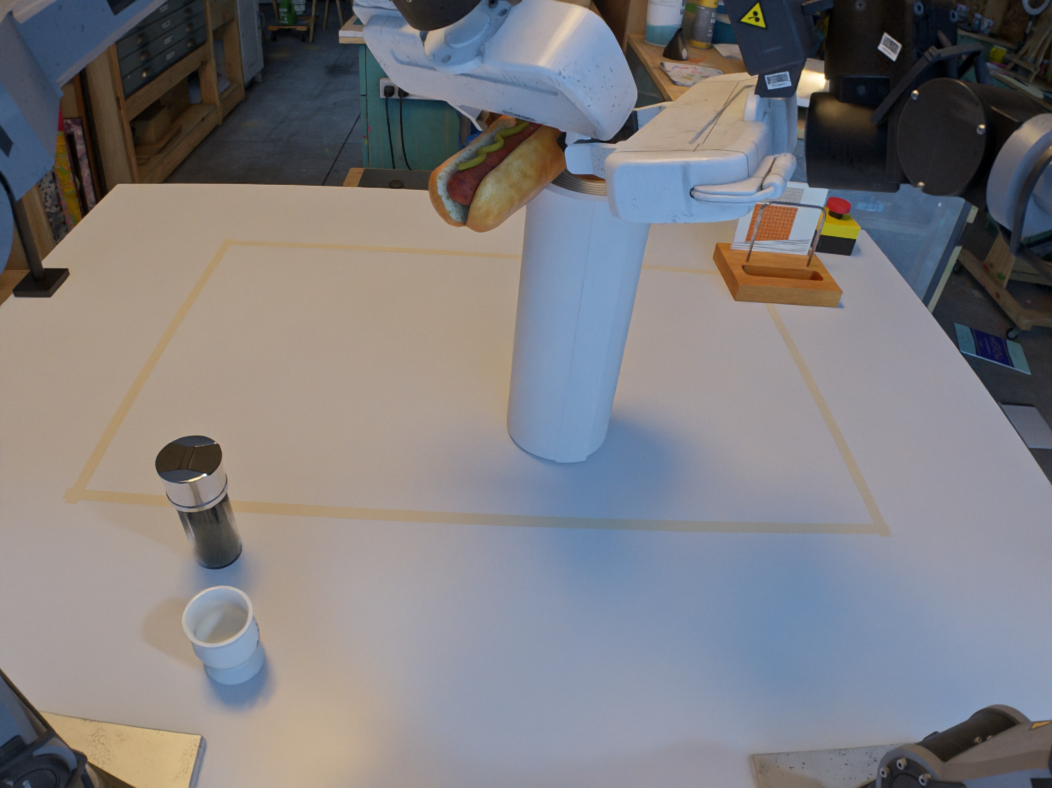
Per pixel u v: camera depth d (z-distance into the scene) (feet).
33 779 0.992
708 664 1.784
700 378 2.705
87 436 2.225
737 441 2.448
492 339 2.794
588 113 1.314
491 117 1.726
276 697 1.627
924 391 2.766
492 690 1.694
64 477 2.081
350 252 3.238
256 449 2.248
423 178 5.230
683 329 2.953
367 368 2.602
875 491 2.305
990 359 7.910
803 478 2.331
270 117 12.149
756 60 1.139
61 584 1.790
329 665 1.707
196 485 1.655
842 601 1.955
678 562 2.033
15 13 0.639
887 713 1.684
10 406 2.299
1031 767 0.901
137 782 1.394
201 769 1.469
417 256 3.247
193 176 10.076
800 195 3.175
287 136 11.443
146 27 8.554
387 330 2.791
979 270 8.946
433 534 2.049
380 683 1.684
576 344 1.992
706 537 2.111
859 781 1.512
